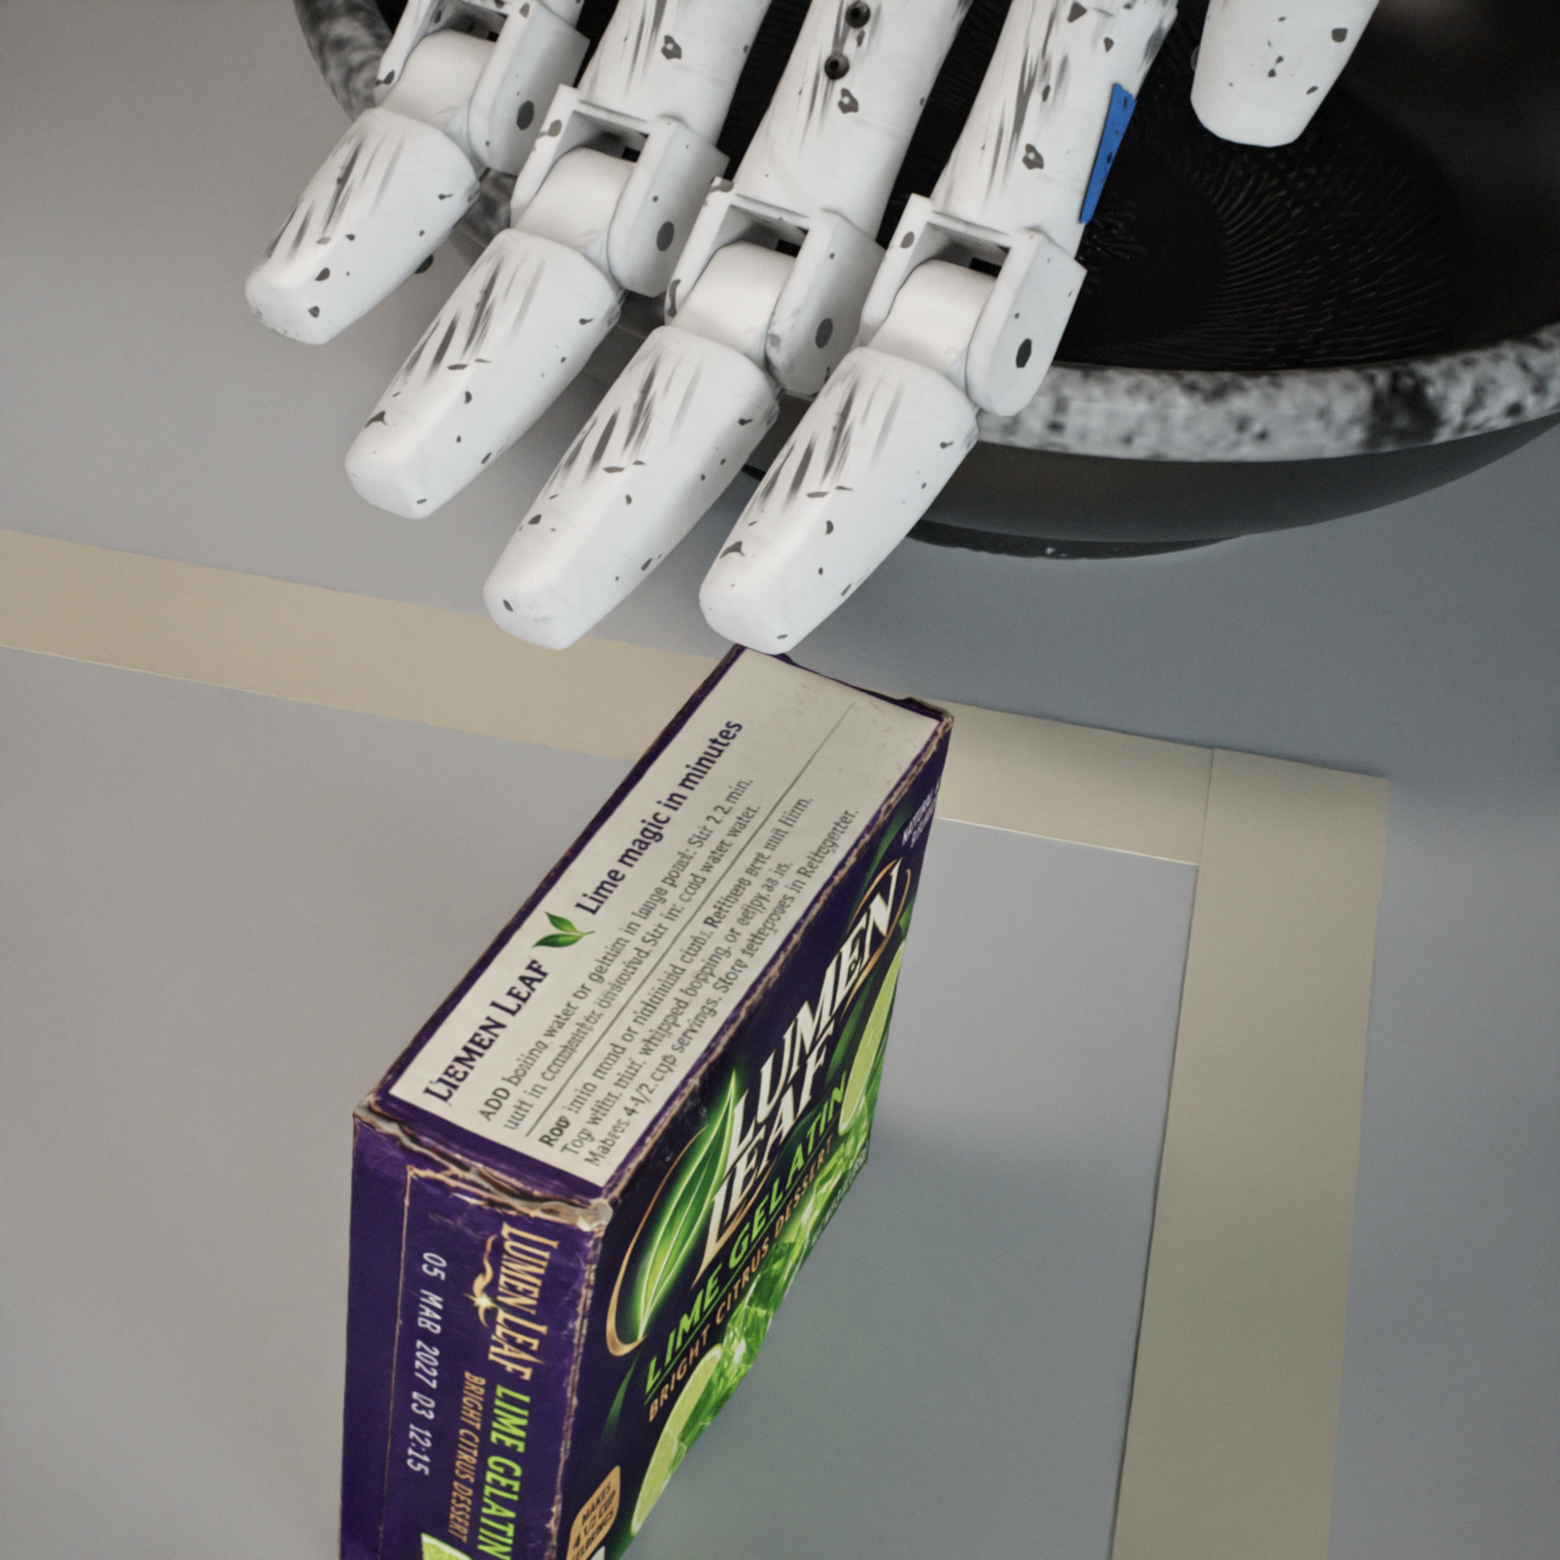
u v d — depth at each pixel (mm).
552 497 379
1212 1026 529
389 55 410
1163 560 600
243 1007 513
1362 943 543
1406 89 660
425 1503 434
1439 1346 493
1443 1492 477
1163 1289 495
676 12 397
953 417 375
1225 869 551
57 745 545
